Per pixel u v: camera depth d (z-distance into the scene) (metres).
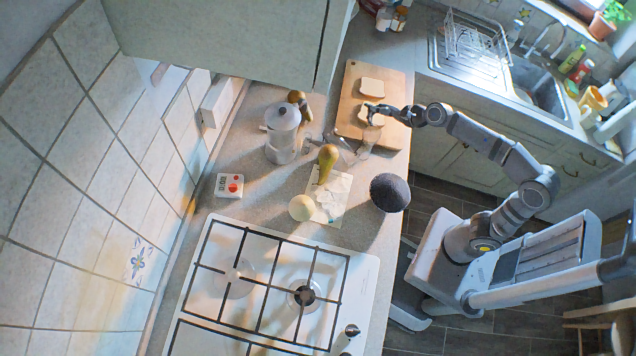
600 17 1.154
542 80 1.457
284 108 0.761
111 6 0.290
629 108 1.009
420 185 2.017
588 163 1.310
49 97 0.260
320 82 0.356
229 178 0.865
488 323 1.673
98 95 0.345
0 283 0.226
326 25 0.282
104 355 0.471
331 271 0.808
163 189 0.622
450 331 1.632
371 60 1.180
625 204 1.510
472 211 1.990
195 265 0.727
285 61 0.335
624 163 1.220
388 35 1.272
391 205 0.847
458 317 1.672
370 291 0.798
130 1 0.283
